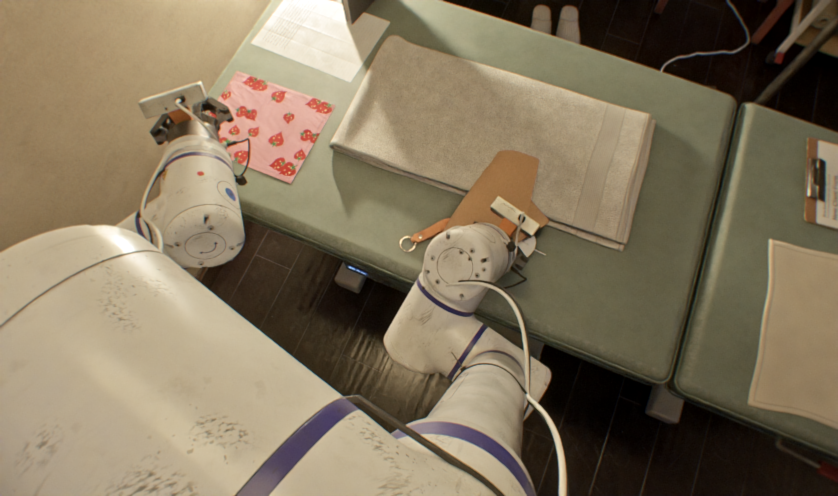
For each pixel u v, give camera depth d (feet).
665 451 5.126
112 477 0.500
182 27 3.954
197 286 0.732
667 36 6.926
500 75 3.812
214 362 0.597
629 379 5.384
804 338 3.151
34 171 3.198
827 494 4.930
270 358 0.658
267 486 0.512
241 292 5.826
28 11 2.776
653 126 3.657
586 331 3.211
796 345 3.137
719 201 3.556
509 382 1.696
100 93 3.461
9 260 0.602
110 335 0.574
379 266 3.450
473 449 0.834
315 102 3.849
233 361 0.612
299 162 3.674
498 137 3.631
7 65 2.780
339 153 3.695
